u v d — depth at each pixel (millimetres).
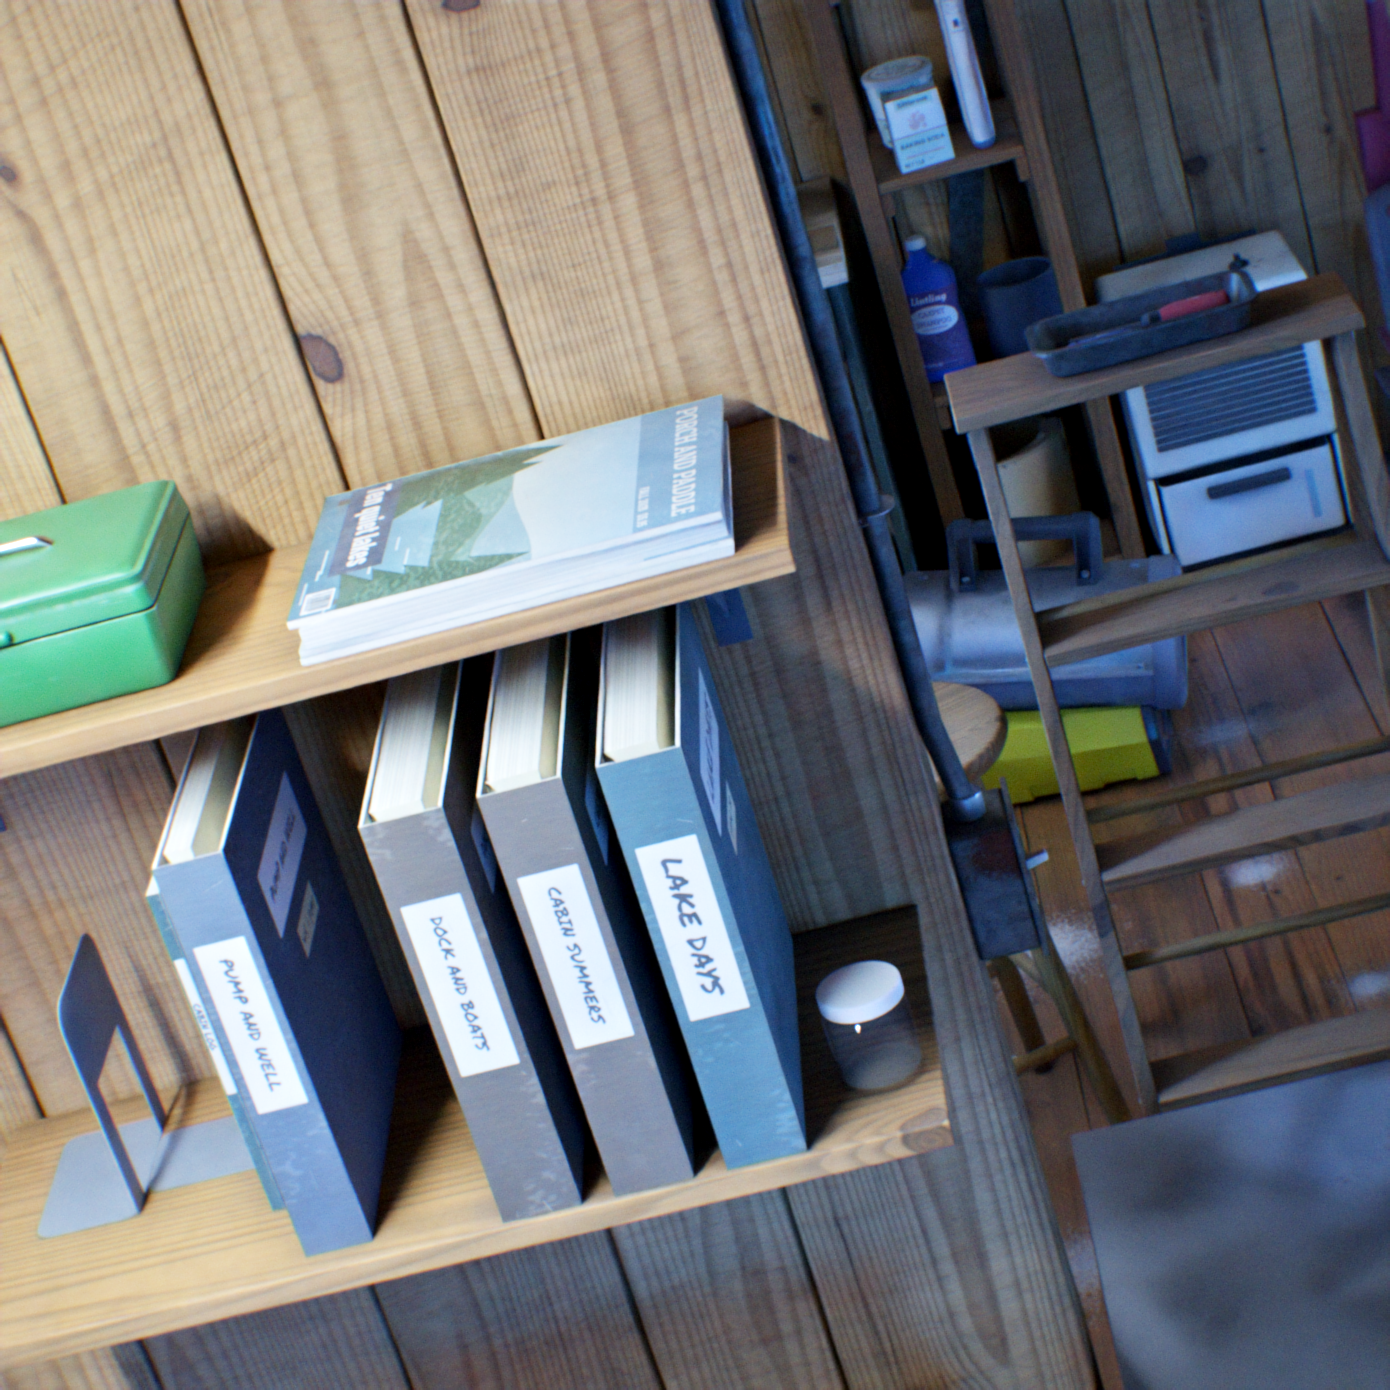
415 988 2257
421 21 1965
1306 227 5491
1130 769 4853
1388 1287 2404
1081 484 5682
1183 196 5458
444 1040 1950
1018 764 4853
